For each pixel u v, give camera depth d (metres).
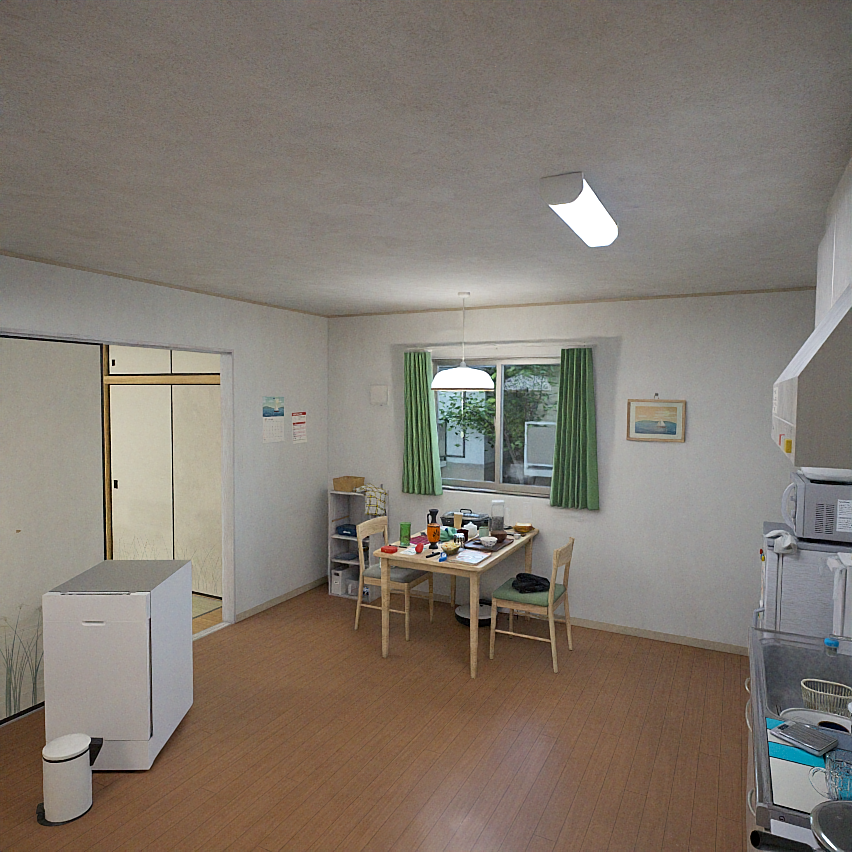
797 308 3.845
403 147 1.721
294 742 2.998
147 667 2.721
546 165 1.845
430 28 1.161
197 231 2.641
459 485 5.041
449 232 2.618
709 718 3.260
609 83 1.358
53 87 1.400
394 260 3.176
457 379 3.993
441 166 1.862
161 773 2.745
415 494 5.034
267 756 2.881
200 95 1.431
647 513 4.302
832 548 2.646
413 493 5.138
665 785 2.694
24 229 2.635
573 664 3.899
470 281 3.742
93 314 3.477
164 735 2.919
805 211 2.275
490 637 3.964
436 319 4.973
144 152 1.775
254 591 4.726
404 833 2.384
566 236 2.665
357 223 2.493
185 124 1.587
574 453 4.450
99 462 3.567
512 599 3.874
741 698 3.480
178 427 5.172
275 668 3.802
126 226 2.572
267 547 4.842
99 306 3.508
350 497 5.403
